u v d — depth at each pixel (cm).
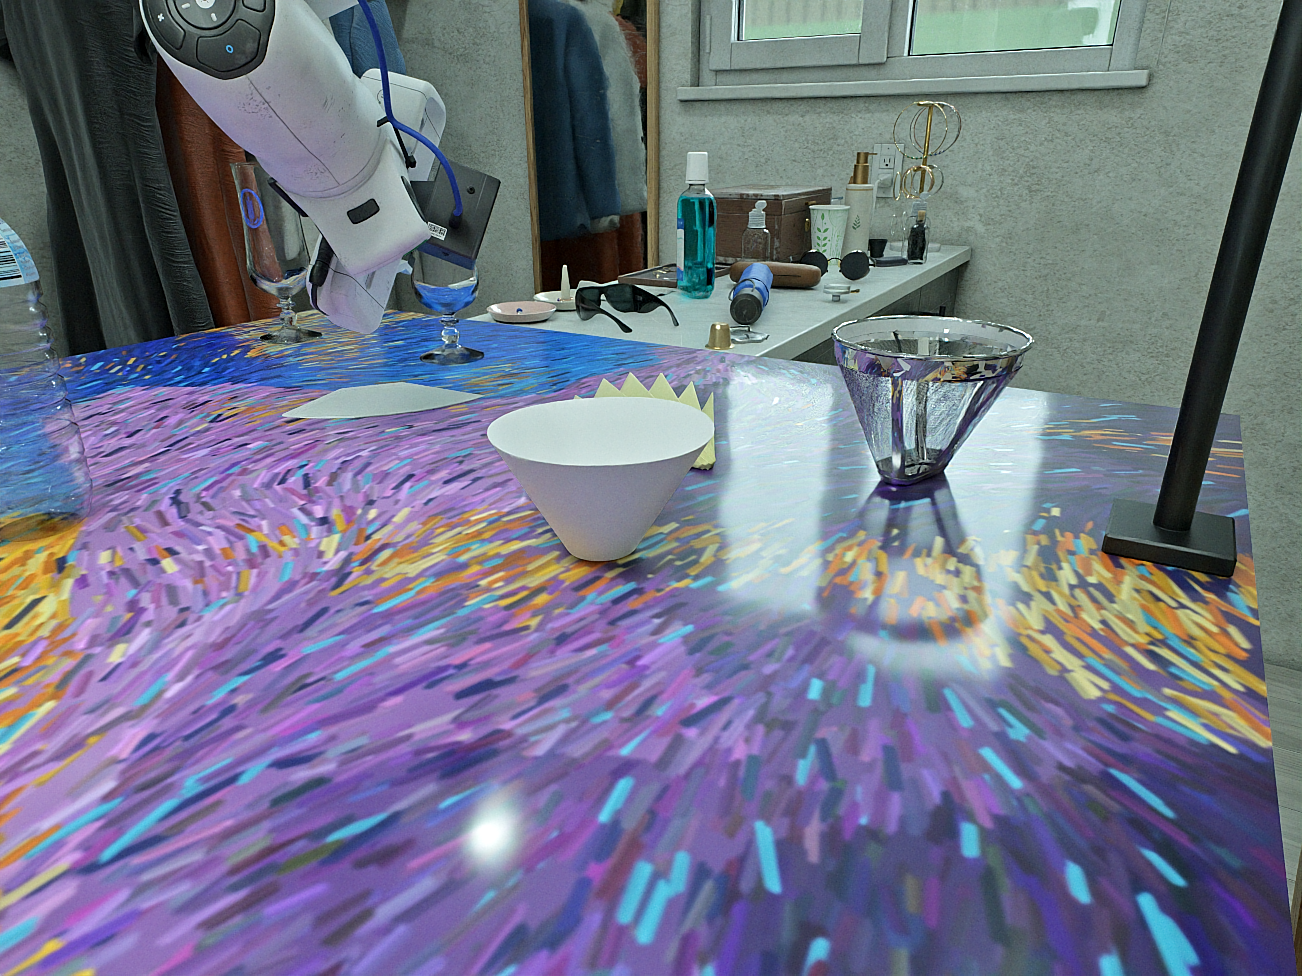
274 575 46.1
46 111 186.5
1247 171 41.5
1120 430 67.8
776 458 62.4
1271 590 196.7
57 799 30.8
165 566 47.1
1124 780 31.5
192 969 24.5
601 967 24.5
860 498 55.5
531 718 34.8
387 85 56.1
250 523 52.3
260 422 70.5
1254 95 170.1
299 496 56.1
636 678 37.3
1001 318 205.6
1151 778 31.6
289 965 24.6
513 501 55.2
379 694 36.3
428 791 31.0
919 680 37.1
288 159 54.5
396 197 60.2
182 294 186.9
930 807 30.2
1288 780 166.3
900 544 49.3
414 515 53.3
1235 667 38.0
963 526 51.5
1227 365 44.4
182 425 69.8
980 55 194.2
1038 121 188.9
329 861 28.1
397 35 264.1
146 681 37.3
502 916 26.1
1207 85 173.1
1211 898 26.7
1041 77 184.4
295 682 37.1
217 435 67.5
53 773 32.0
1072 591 44.3
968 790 31.0
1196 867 27.8
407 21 260.7
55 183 194.0
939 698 35.9
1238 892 26.9
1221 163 176.0
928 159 202.1
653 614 42.2
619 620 41.7
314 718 34.9
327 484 58.0
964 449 64.0
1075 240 192.8
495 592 44.3
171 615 42.4
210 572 46.5
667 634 40.5
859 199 180.4
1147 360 193.6
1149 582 45.1
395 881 27.3
